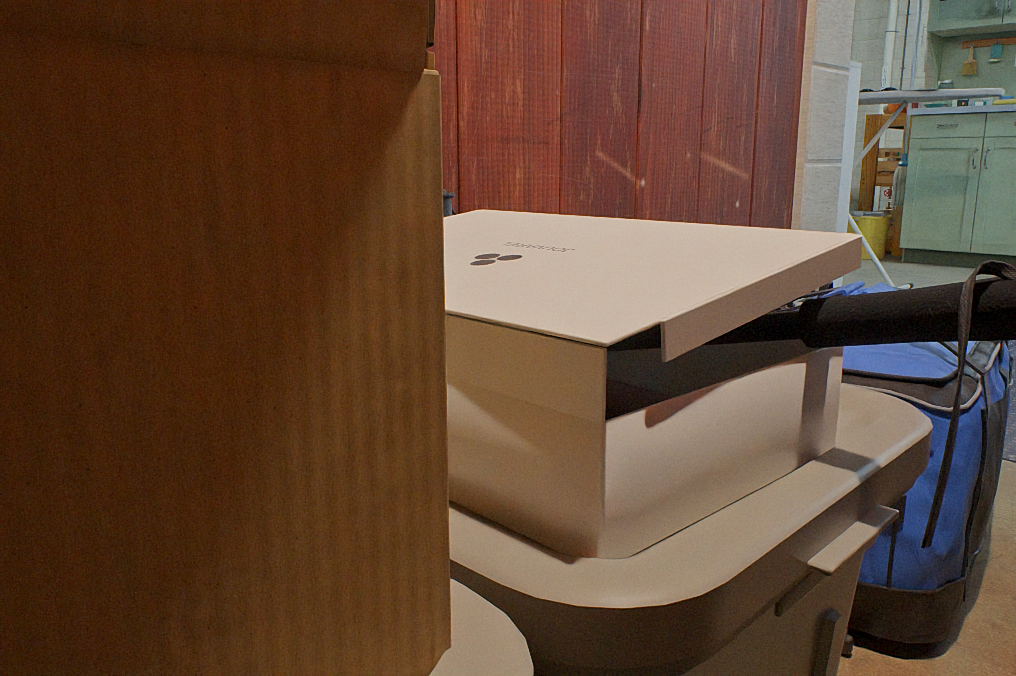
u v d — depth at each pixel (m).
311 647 0.247
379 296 0.246
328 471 0.242
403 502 0.266
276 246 0.218
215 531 0.218
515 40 1.071
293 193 0.220
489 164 1.070
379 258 0.244
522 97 1.096
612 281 0.439
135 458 0.199
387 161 0.241
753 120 1.565
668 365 0.609
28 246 0.175
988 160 4.448
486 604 0.323
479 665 0.284
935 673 0.968
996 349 1.155
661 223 0.590
